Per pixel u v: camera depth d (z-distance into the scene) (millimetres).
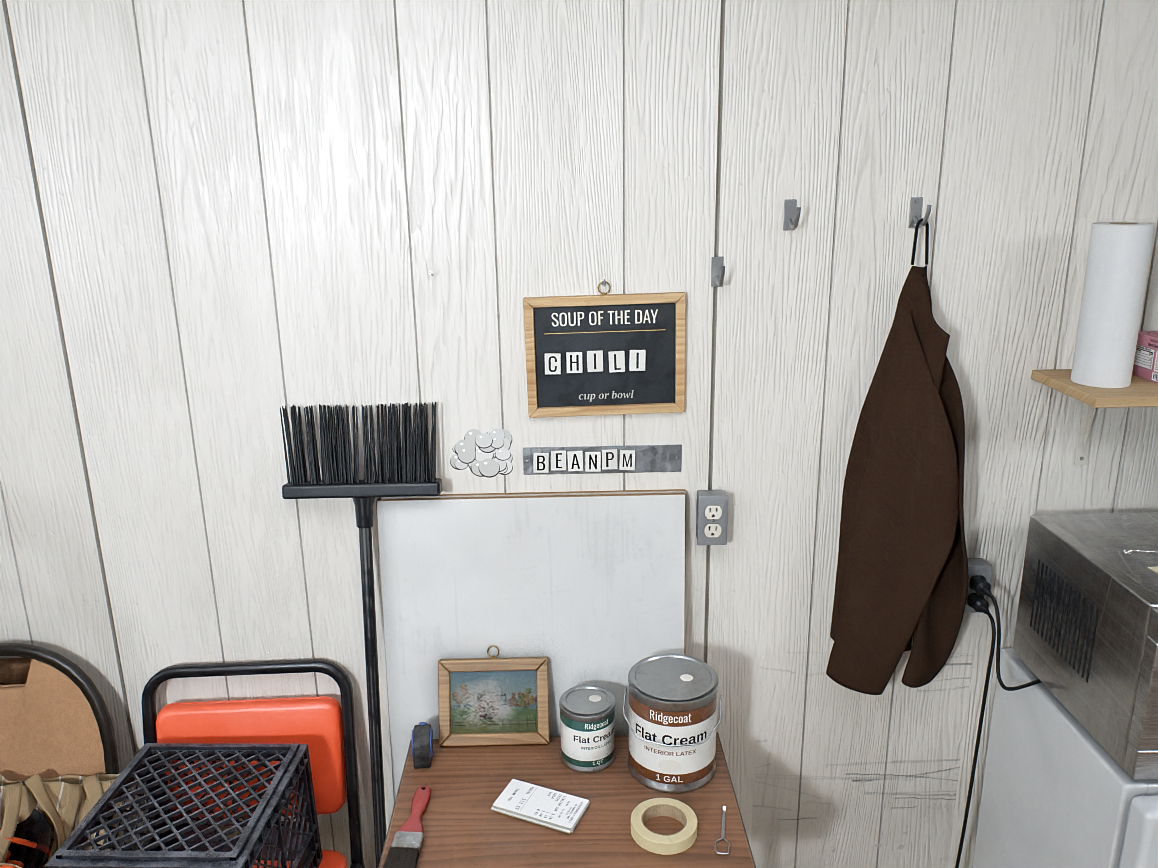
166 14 1558
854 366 1750
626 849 1547
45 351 1715
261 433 1766
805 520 1836
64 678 1833
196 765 1745
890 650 1788
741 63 1595
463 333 1719
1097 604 1545
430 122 1614
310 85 1593
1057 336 1740
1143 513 1760
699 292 1705
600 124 1619
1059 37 1592
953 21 1582
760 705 1953
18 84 1587
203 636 1885
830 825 2041
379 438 1739
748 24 1578
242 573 1847
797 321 1724
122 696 1921
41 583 1846
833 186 1656
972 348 1744
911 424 1686
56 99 1592
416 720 1867
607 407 1749
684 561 1813
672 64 1594
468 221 1662
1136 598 1439
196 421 1758
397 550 1800
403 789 1704
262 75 1587
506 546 1802
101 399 1742
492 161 1635
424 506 1784
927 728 1976
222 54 1577
